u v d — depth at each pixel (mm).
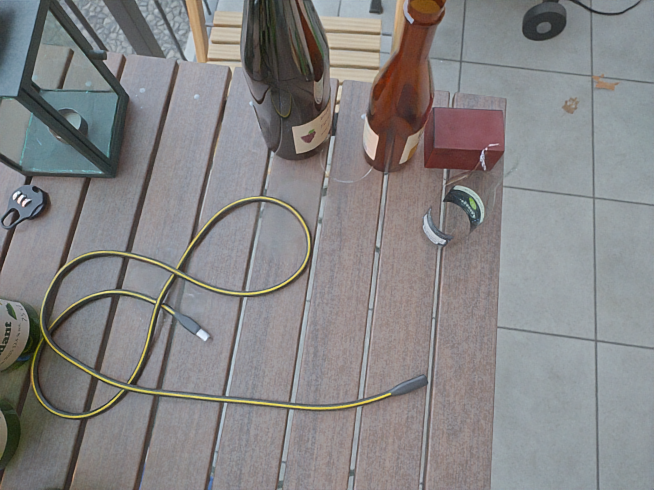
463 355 463
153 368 462
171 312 467
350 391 455
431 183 513
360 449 441
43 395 453
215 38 868
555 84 1353
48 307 482
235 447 442
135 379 455
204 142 529
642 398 1119
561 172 1278
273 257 492
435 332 475
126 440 445
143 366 463
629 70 1363
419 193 510
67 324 475
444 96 542
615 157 1289
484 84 1355
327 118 472
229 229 501
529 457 1086
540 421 1107
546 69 1366
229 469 437
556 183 1270
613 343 1154
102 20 1431
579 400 1119
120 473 437
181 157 524
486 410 449
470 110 479
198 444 443
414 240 495
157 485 434
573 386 1128
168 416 450
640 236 1227
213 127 534
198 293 482
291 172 518
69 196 513
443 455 438
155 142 532
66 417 445
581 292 1189
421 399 452
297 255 492
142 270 489
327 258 491
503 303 1183
